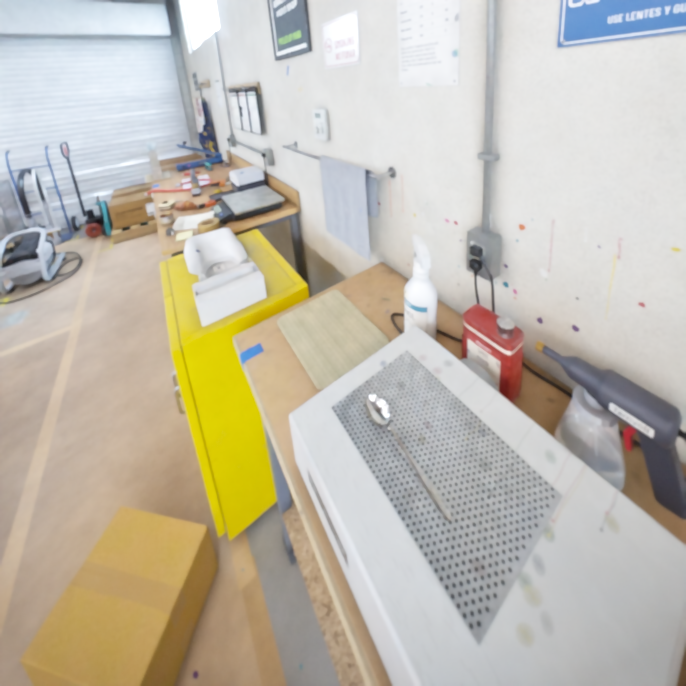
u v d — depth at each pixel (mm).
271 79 1841
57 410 1664
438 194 910
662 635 315
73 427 1570
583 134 578
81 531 1185
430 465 467
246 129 2312
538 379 711
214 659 893
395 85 972
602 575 354
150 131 4535
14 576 1085
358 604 414
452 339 837
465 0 722
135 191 4038
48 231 2999
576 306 648
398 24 909
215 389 986
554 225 654
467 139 791
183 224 1702
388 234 1157
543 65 612
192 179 2211
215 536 1141
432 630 329
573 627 323
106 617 858
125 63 4264
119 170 4381
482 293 846
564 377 699
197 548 973
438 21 793
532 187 677
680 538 461
